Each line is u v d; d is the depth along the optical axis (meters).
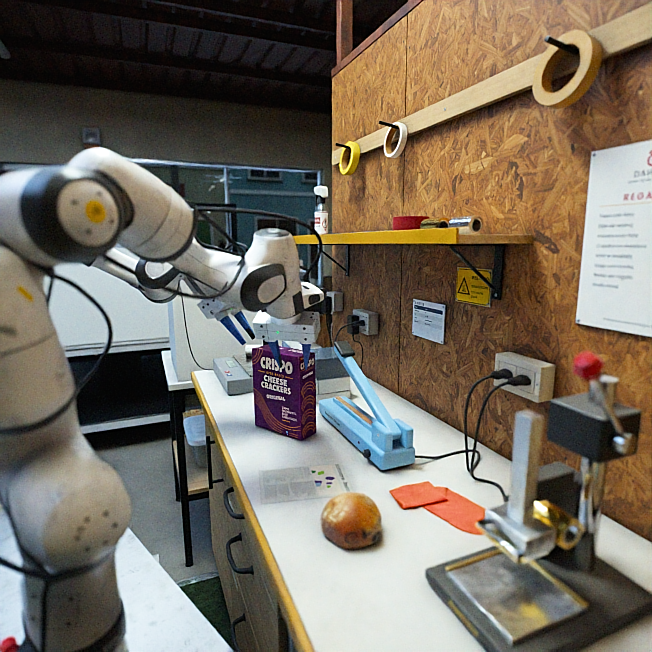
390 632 0.547
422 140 1.201
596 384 0.493
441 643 0.531
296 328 0.961
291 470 0.943
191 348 1.709
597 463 0.543
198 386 1.505
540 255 0.874
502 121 0.937
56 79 4.323
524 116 0.883
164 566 1.847
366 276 1.560
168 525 2.120
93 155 0.552
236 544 1.210
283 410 1.096
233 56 3.960
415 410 1.280
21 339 0.457
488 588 0.577
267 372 1.112
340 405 1.179
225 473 1.307
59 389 0.496
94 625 0.548
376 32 1.373
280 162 5.351
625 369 0.732
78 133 4.519
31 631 0.532
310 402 1.093
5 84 4.223
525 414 0.536
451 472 0.932
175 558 1.895
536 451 0.534
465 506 0.807
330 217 5.709
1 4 3.031
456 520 0.766
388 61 1.327
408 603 0.591
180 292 0.598
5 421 0.462
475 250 1.043
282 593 0.611
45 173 0.446
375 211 1.467
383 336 1.479
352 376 1.091
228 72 4.164
